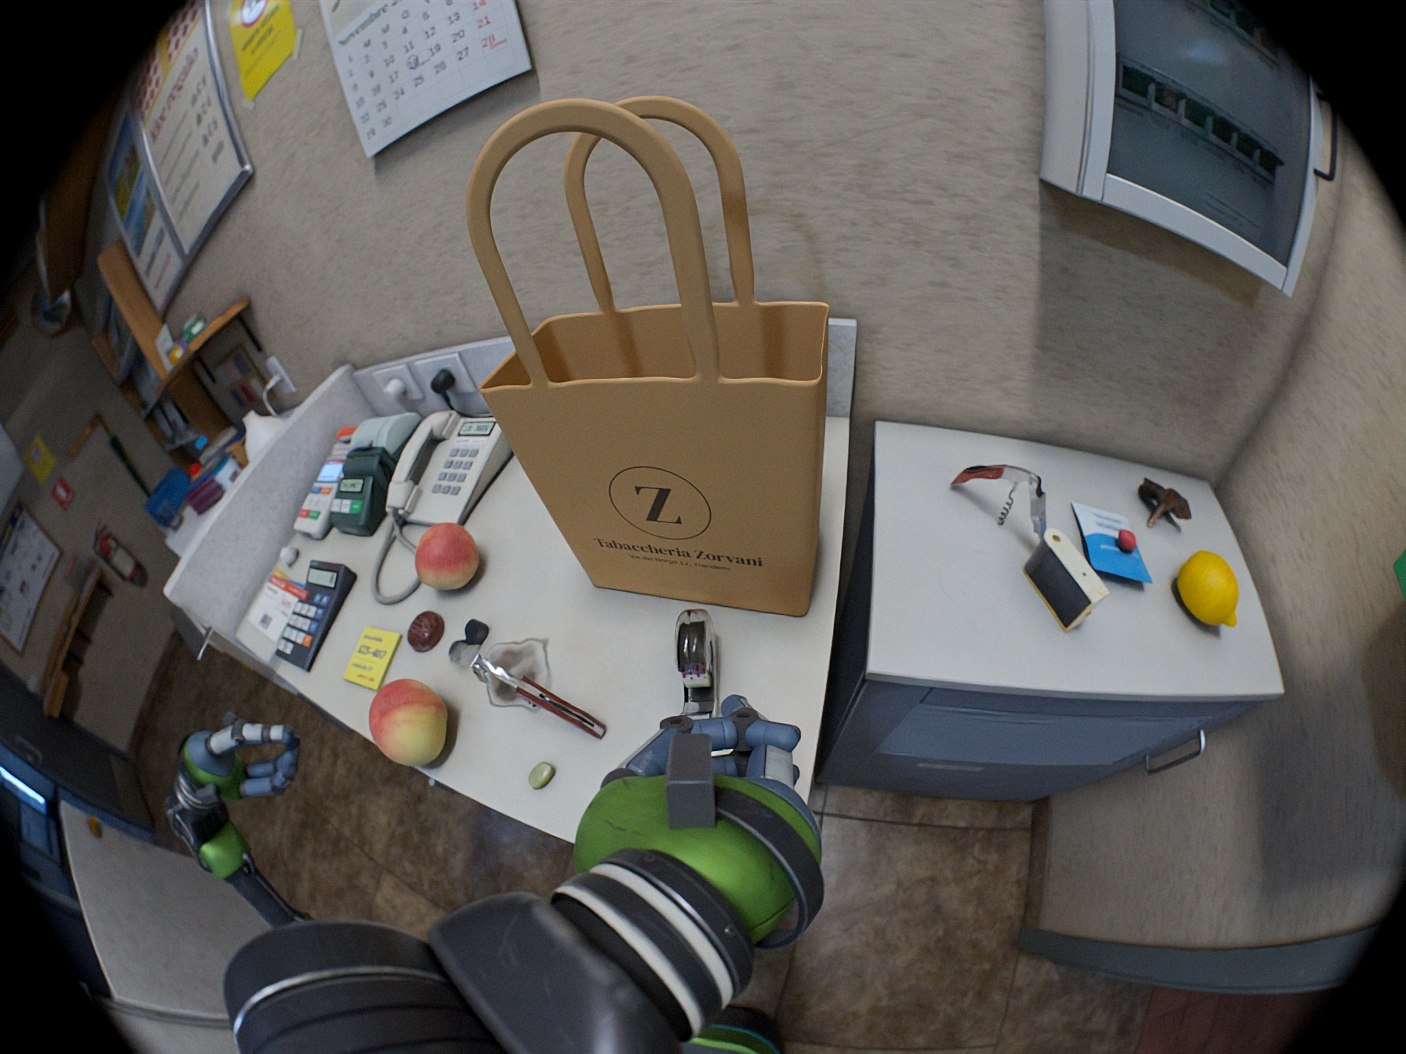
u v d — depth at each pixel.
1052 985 0.582
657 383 0.238
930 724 0.493
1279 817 0.185
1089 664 0.340
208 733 0.239
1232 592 0.275
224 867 0.224
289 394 0.827
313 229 0.442
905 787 0.882
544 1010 0.059
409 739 0.322
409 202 0.421
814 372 0.321
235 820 1.025
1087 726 0.420
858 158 0.325
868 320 0.476
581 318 0.323
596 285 0.296
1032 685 0.343
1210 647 0.306
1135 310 0.329
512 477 0.605
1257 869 0.183
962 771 0.674
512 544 0.524
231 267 0.485
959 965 0.700
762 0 0.201
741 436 0.256
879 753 0.651
